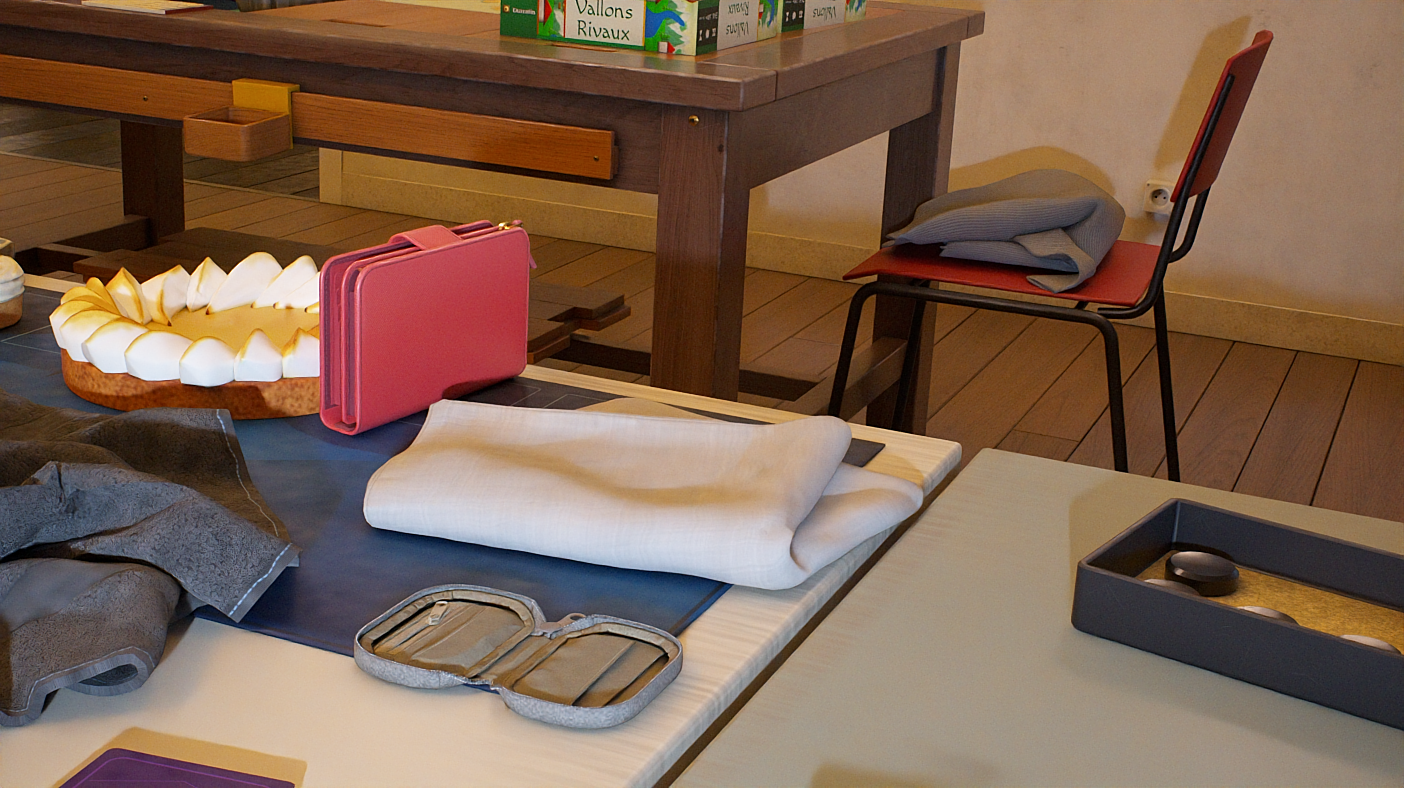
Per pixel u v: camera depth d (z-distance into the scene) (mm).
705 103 2219
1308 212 4002
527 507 819
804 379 2979
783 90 2319
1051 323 4192
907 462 975
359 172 4944
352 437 961
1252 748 688
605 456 903
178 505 736
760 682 752
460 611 750
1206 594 808
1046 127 4182
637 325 3989
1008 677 735
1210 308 4130
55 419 913
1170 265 4148
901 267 2656
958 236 2686
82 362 994
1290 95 3957
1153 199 4104
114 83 2585
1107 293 2569
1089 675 741
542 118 2356
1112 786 655
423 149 2412
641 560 800
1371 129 3909
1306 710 721
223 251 3273
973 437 3381
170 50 2560
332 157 4958
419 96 2420
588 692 692
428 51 2352
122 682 675
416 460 863
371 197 4941
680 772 682
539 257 4536
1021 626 783
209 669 705
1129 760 675
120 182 5119
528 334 2867
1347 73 3900
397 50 2370
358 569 798
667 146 2285
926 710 704
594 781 640
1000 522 898
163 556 728
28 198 4864
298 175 5342
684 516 803
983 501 925
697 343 2337
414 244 982
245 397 975
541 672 699
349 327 948
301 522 846
